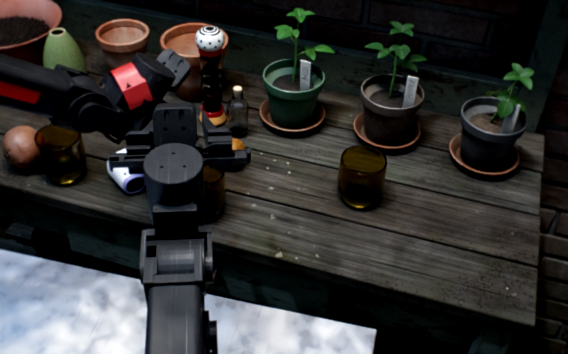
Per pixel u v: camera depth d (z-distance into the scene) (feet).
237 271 3.782
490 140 3.840
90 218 3.896
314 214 3.750
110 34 4.656
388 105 4.109
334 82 4.657
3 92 2.598
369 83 4.213
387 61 4.436
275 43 4.607
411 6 4.400
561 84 4.398
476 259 3.543
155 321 2.092
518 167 4.150
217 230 3.627
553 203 5.006
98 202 3.751
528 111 4.341
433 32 4.456
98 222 3.896
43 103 2.721
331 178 3.983
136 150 2.702
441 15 4.366
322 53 4.543
